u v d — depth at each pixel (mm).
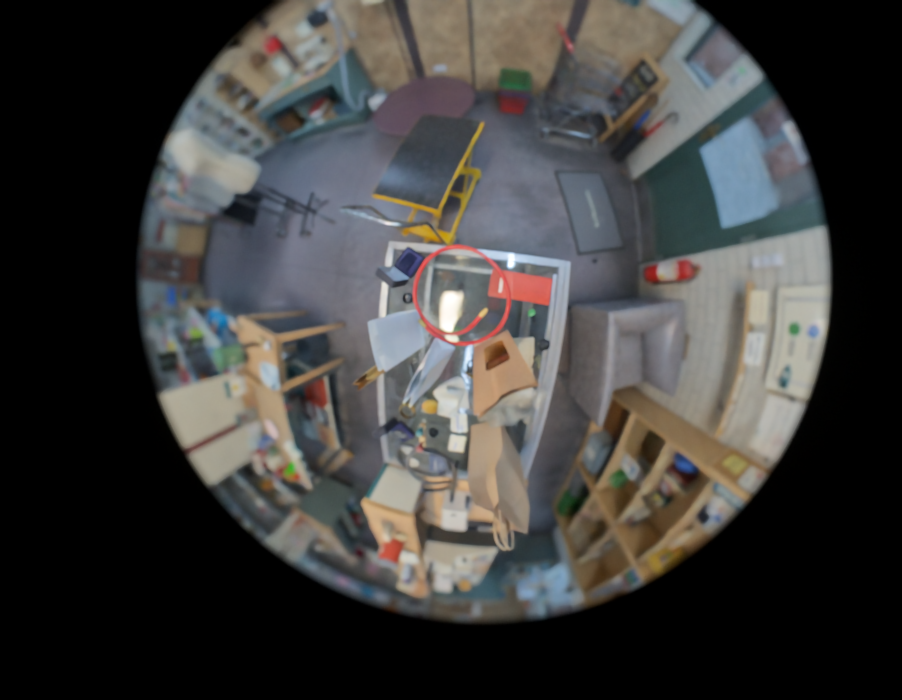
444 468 485
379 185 876
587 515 790
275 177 1590
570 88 926
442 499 479
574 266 1482
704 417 503
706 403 532
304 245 1502
